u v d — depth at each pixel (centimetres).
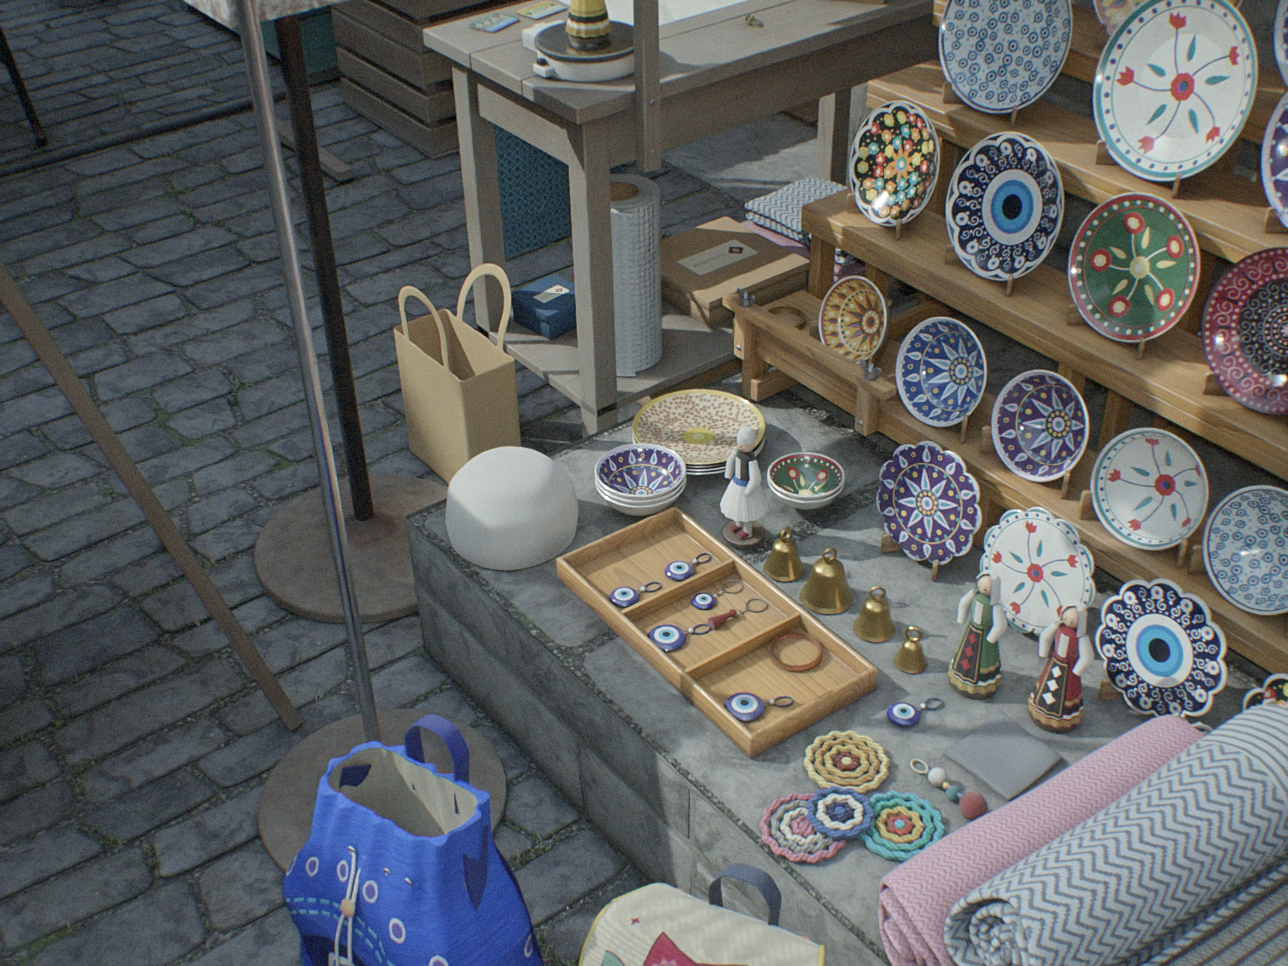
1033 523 191.9
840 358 216.9
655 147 223.9
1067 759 179.7
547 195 273.3
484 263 262.5
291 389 297.6
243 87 425.5
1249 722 156.1
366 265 338.8
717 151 384.0
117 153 390.7
